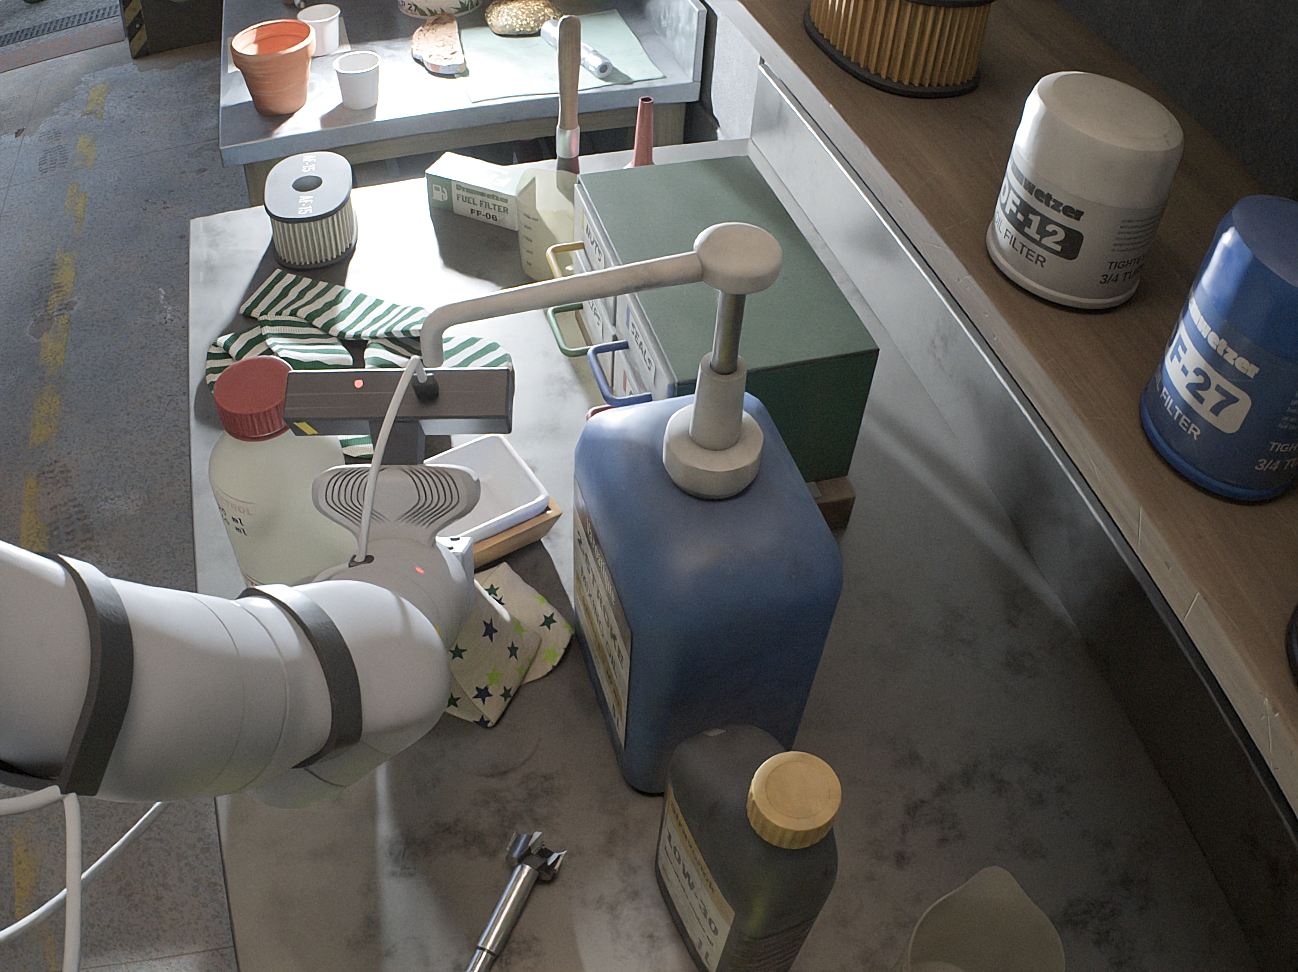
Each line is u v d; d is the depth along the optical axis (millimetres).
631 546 619
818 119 615
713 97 1471
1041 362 460
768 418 691
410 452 606
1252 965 670
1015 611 871
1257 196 378
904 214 546
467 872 707
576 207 939
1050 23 707
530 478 870
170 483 2057
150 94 3068
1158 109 444
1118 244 455
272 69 1298
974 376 944
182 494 2041
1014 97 621
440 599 563
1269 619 374
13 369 2249
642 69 1481
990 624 862
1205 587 383
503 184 1144
